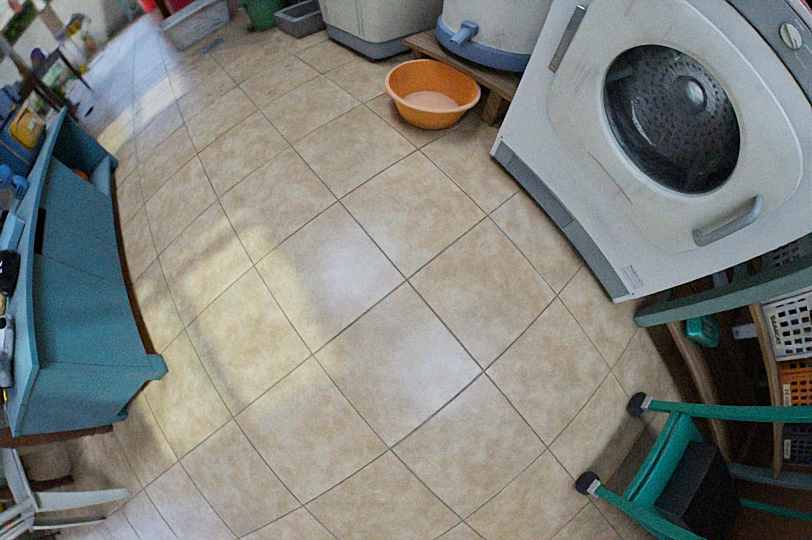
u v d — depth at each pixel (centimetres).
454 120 76.5
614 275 60.6
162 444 54.5
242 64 93.7
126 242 70.2
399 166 76.7
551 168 59.2
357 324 65.6
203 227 71.4
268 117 82.4
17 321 17.3
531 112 52.5
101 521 37.7
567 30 28.6
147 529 43.8
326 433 58.9
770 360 22.0
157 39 123.1
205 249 69.7
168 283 66.9
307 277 68.1
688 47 13.1
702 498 23.7
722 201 22.1
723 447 41.2
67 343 28.4
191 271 67.9
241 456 56.1
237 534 49.0
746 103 10.1
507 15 47.1
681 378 61.6
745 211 18.5
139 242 70.1
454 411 60.9
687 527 22.5
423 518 53.6
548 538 50.4
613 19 19.9
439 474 56.9
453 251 70.5
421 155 77.9
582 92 35.3
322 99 84.3
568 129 44.1
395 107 83.1
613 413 59.9
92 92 111.8
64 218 37.8
